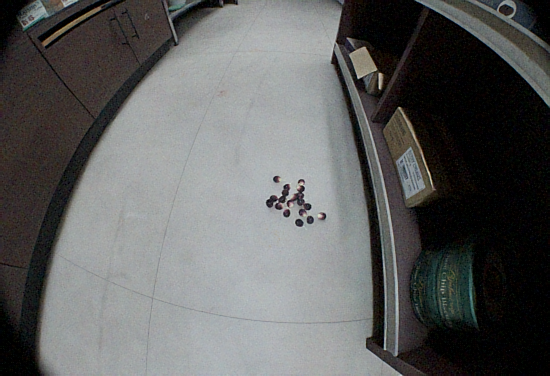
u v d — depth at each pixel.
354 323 0.335
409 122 0.345
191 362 0.282
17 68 0.173
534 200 0.182
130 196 0.475
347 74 0.607
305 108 0.657
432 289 0.210
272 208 0.472
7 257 0.177
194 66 0.830
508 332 0.098
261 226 0.449
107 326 0.290
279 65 0.815
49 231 0.364
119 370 0.236
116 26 0.485
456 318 0.152
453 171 0.284
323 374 0.278
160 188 0.492
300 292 0.375
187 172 0.519
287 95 0.694
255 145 0.568
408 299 0.259
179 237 0.427
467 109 0.348
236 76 0.764
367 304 0.355
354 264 0.404
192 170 0.522
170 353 0.286
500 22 0.075
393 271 0.283
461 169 0.289
